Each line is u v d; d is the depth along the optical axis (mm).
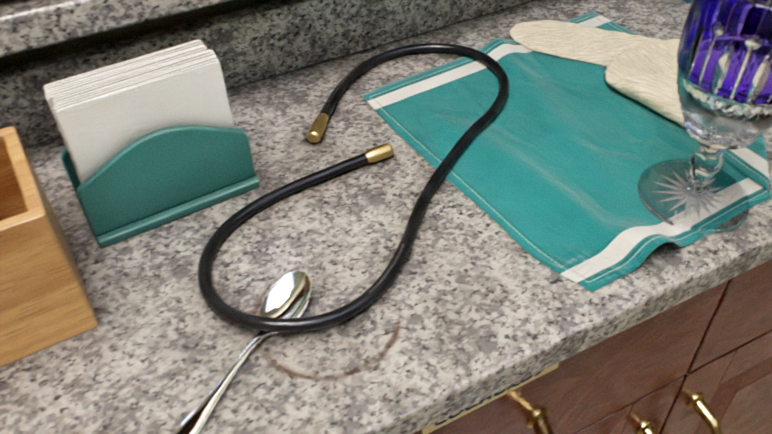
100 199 520
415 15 738
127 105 498
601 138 621
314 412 436
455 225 549
